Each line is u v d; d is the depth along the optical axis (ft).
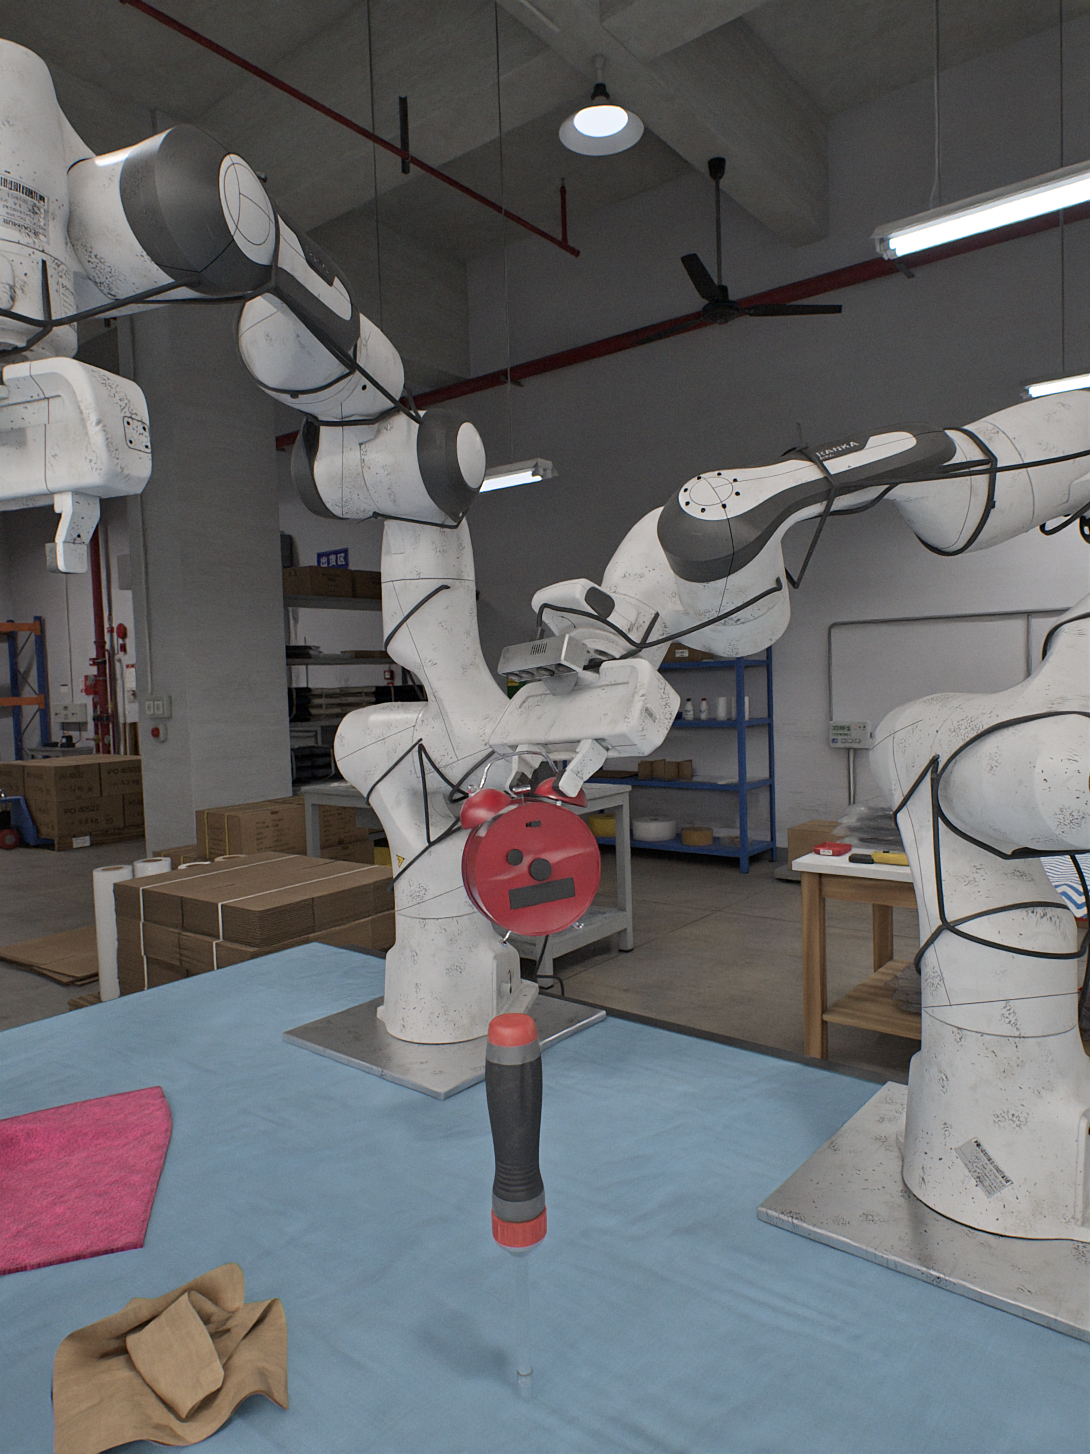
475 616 3.632
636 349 22.956
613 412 23.465
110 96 18.144
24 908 19.254
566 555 24.608
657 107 15.154
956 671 18.899
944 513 2.655
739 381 21.368
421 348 24.734
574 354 23.263
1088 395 2.701
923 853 2.429
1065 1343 1.913
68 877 22.347
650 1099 3.074
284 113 17.396
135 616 20.345
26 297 1.849
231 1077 3.358
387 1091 3.200
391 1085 3.247
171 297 2.143
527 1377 1.809
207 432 19.629
